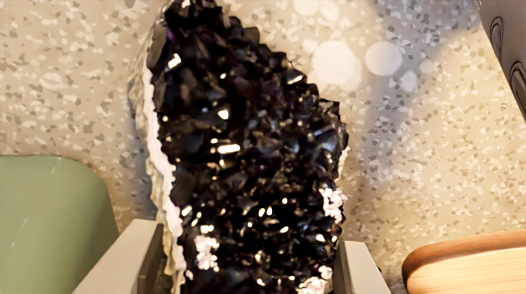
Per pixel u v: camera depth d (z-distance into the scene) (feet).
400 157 0.999
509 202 1.096
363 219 1.053
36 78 0.812
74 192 0.828
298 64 0.878
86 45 0.802
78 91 0.834
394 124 0.963
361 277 0.671
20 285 0.681
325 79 0.899
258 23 0.834
